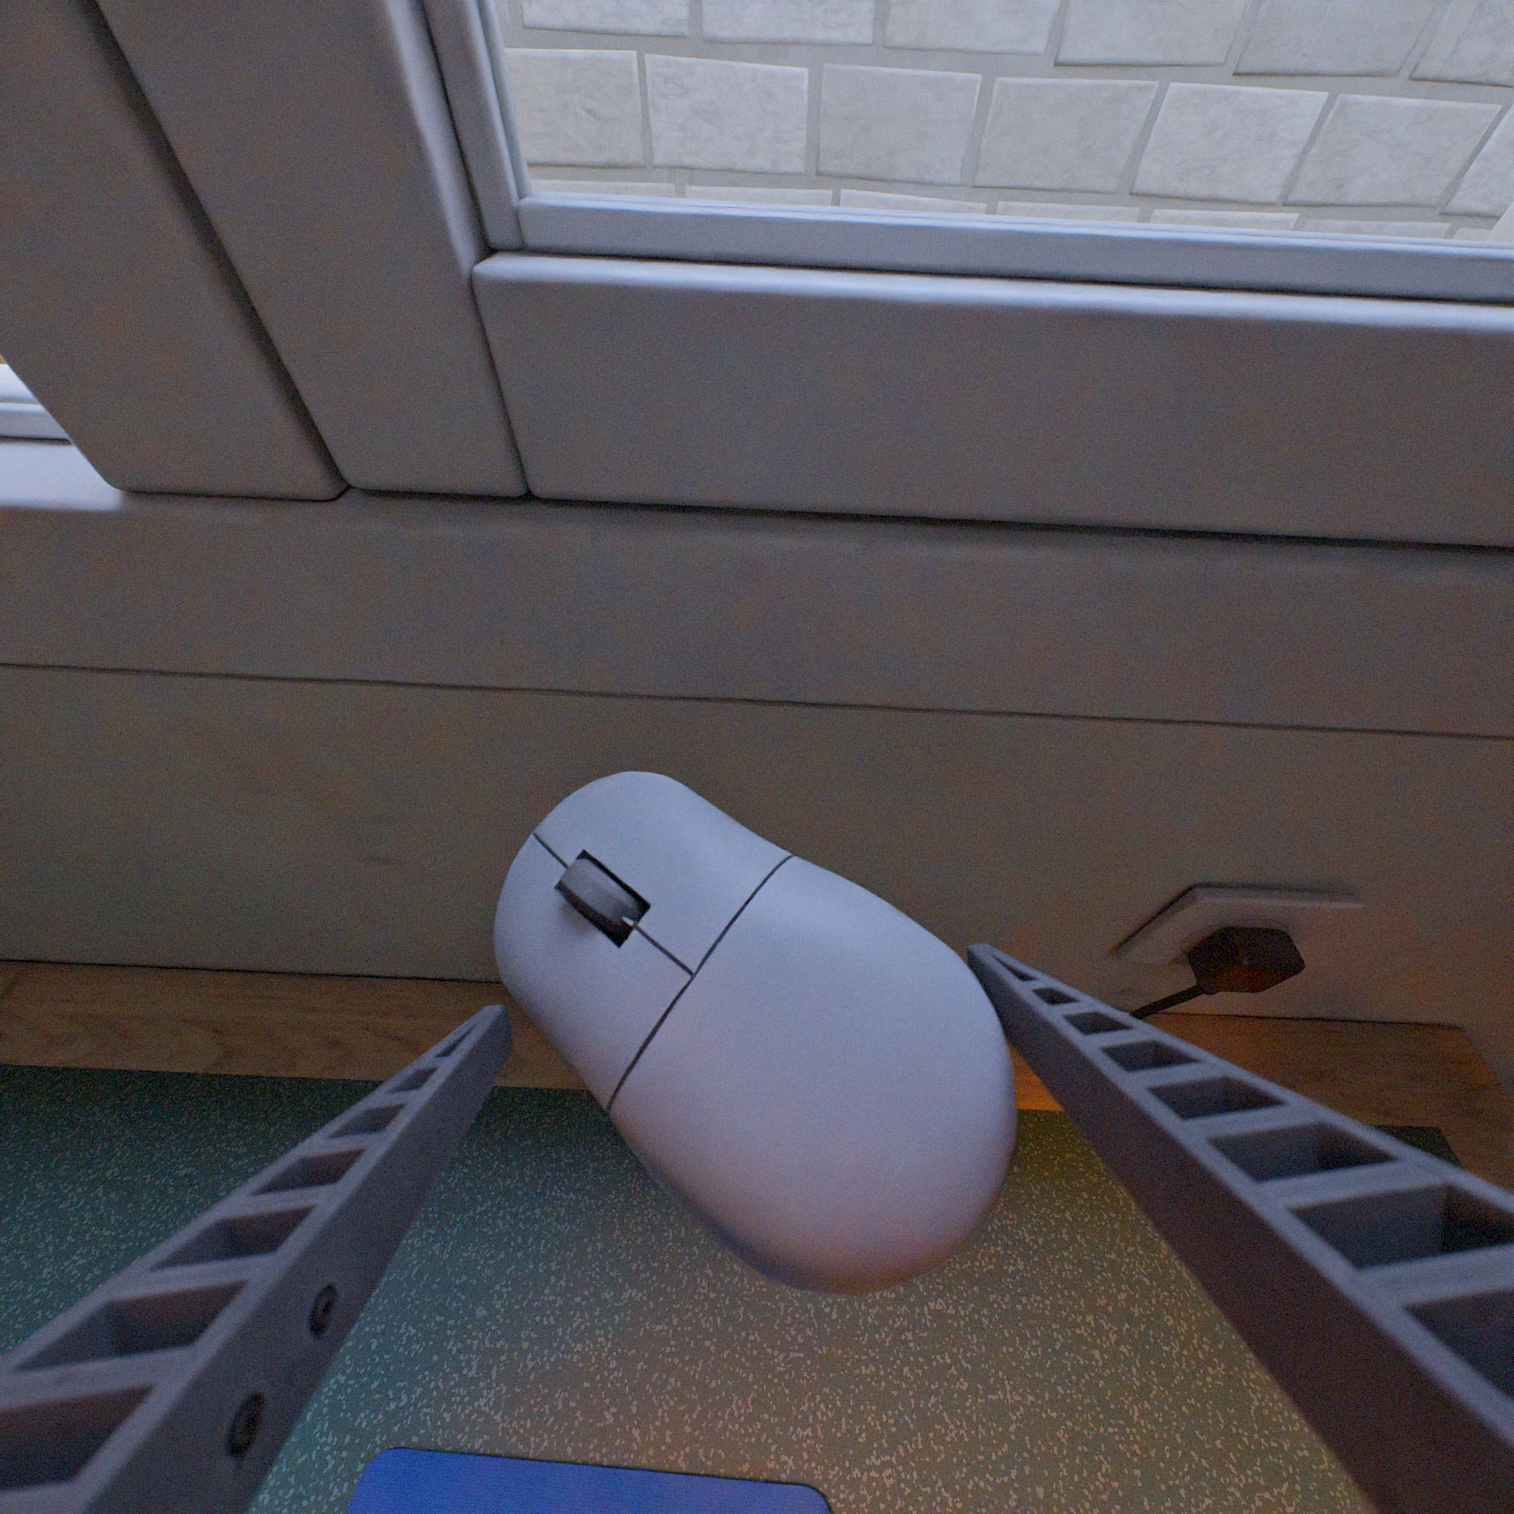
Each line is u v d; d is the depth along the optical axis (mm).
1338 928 335
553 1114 385
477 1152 371
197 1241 63
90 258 125
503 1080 398
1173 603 175
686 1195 91
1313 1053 427
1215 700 204
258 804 273
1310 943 351
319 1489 282
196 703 222
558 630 190
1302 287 136
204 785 263
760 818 269
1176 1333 328
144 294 130
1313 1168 63
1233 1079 70
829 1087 88
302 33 102
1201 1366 320
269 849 305
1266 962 294
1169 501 160
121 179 116
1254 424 144
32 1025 409
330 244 124
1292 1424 307
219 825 289
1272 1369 52
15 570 179
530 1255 340
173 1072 393
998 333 132
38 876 338
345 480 164
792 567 170
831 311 130
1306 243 131
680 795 119
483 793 261
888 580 172
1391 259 131
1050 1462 296
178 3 100
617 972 99
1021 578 170
